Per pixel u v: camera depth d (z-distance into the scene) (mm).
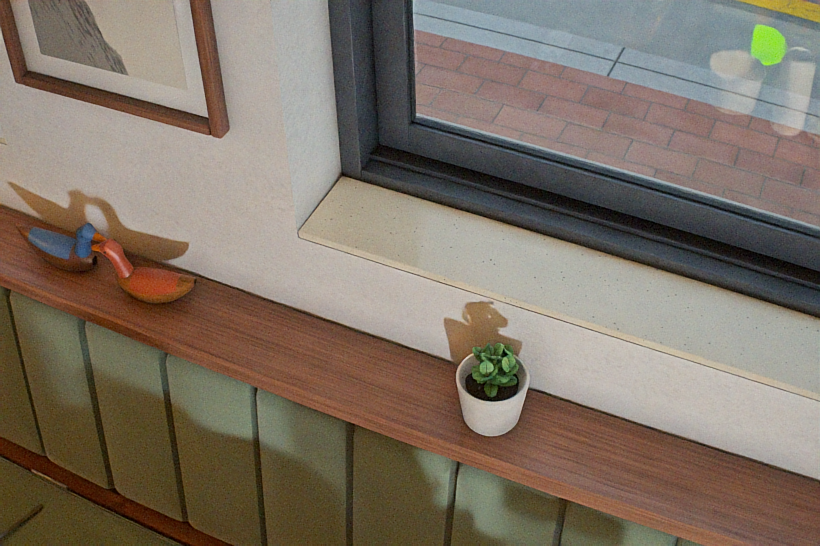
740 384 1297
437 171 1526
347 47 1404
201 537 1873
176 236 1607
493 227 1470
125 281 1587
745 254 1392
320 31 1378
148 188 1565
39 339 1735
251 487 1690
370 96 1493
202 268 1628
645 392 1380
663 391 1364
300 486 1626
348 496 1608
